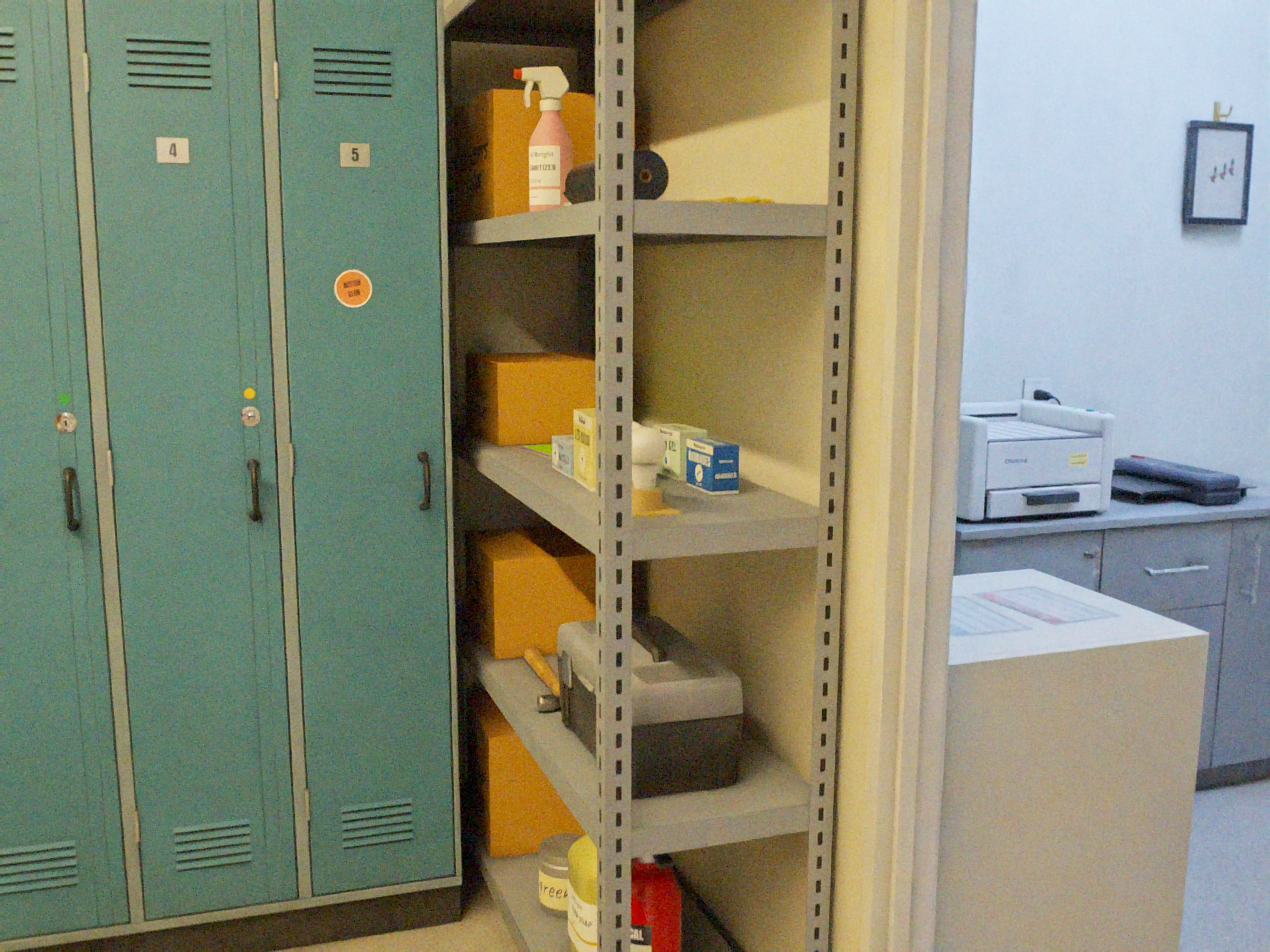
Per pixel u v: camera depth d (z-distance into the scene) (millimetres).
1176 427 3430
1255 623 3058
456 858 2445
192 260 2109
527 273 2761
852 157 1665
